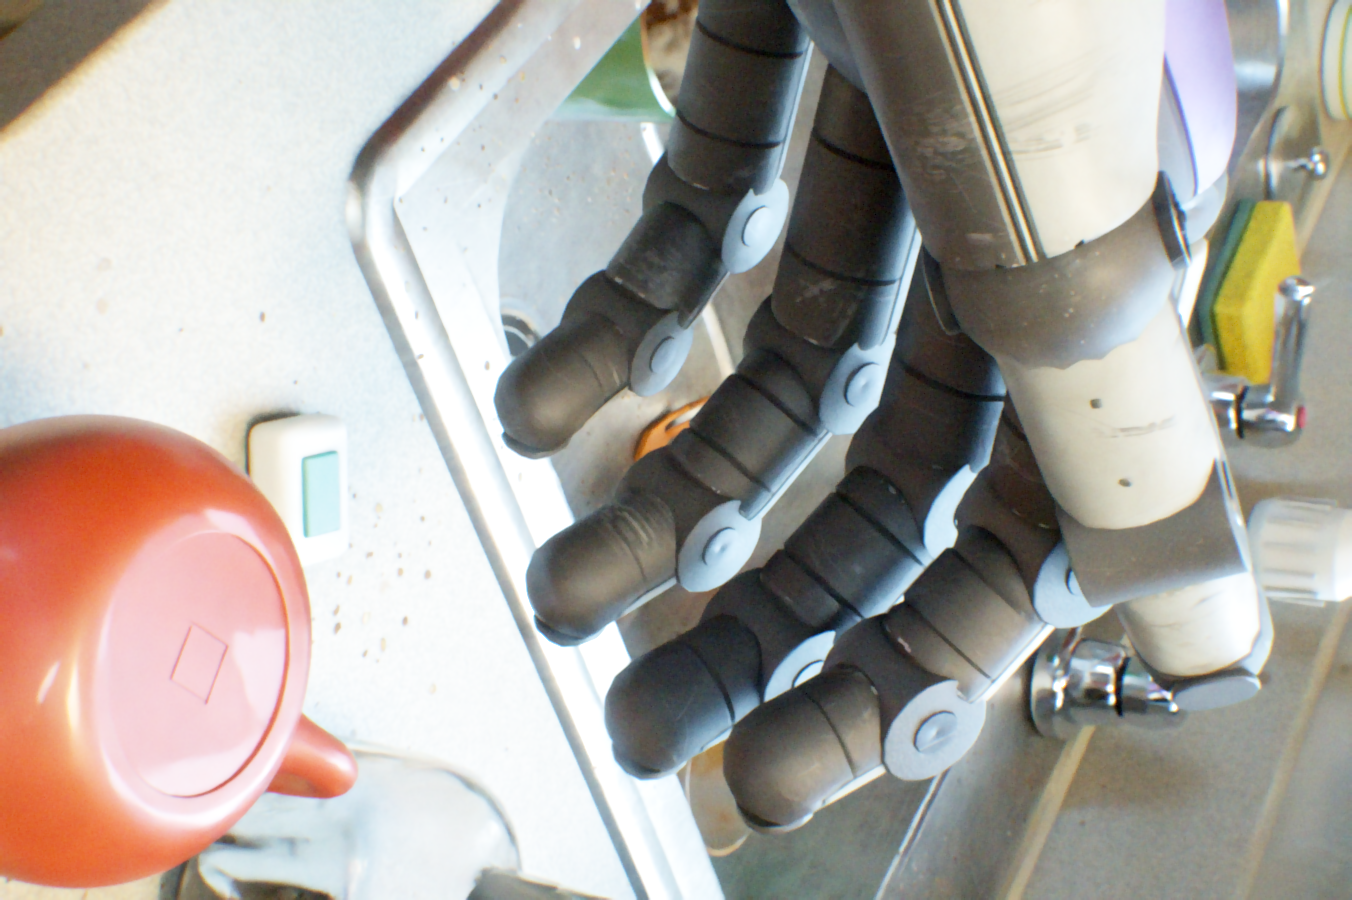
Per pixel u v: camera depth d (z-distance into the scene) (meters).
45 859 0.382
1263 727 1.036
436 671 0.590
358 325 0.547
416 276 0.560
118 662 0.378
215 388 0.504
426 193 0.562
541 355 0.464
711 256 0.476
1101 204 0.336
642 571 0.463
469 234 0.580
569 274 0.950
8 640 0.366
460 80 0.567
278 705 0.416
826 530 0.457
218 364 0.504
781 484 0.475
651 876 0.696
